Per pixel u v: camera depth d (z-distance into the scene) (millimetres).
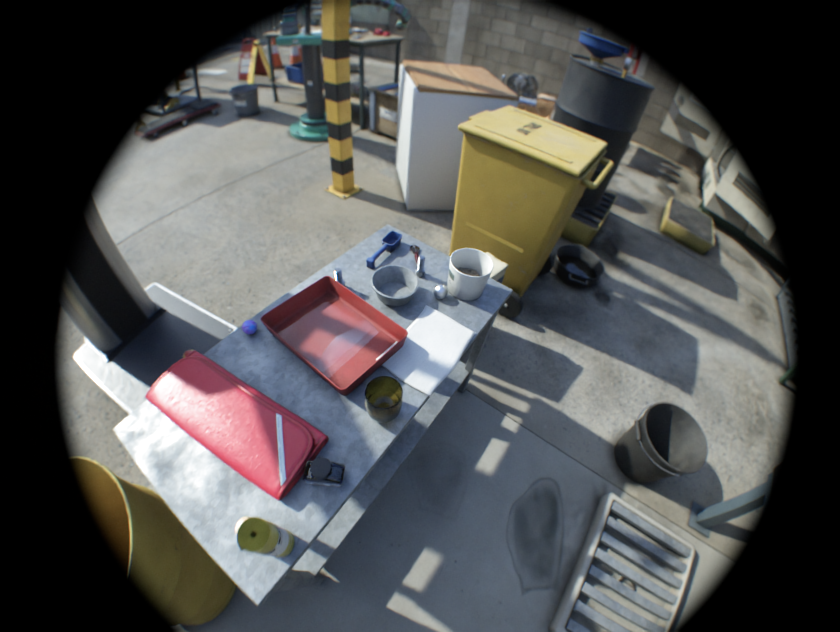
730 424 1532
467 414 1418
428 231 2171
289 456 602
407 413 718
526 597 1034
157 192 2192
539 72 4143
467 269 969
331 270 957
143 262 1748
